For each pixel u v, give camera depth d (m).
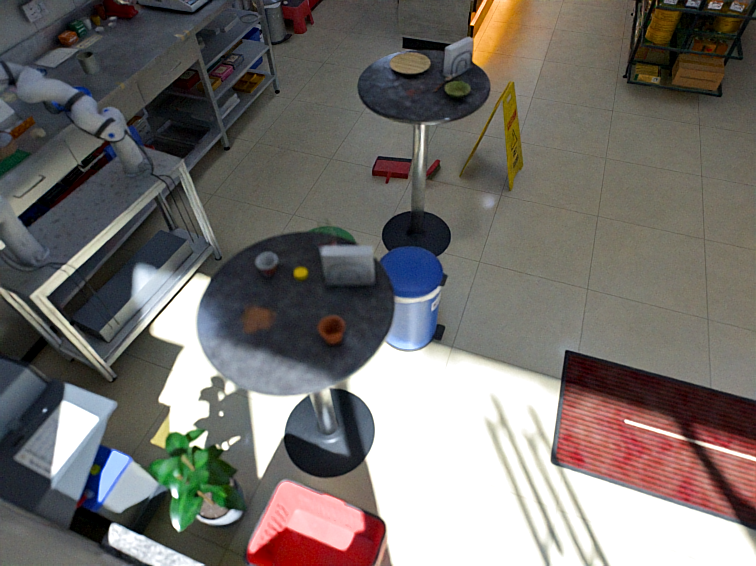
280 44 4.605
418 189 2.699
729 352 2.463
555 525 2.003
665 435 2.209
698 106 3.776
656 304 2.657
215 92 3.375
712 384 2.360
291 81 4.192
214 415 2.344
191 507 1.814
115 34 2.912
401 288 2.169
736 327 2.552
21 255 1.959
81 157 2.469
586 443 2.198
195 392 2.422
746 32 4.462
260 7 3.556
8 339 2.349
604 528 1.990
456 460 2.177
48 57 2.745
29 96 1.925
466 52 2.242
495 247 2.948
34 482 1.465
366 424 2.282
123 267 2.609
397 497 2.089
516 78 4.106
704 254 2.862
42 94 1.941
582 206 3.141
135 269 2.597
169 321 2.690
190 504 1.655
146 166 2.325
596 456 2.161
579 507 2.042
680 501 2.040
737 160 3.370
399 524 2.024
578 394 2.343
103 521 2.011
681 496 2.049
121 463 1.780
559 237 2.982
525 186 3.275
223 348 1.408
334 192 3.299
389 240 2.998
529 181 3.305
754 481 2.076
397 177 3.365
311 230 2.410
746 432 2.205
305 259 1.607
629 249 2.905
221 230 3.111
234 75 3.507
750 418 2.244
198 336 1.436
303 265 1.592
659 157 3.416
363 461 2.187
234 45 3.726
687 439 2.201
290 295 1.518
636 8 4.539
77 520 2.073
